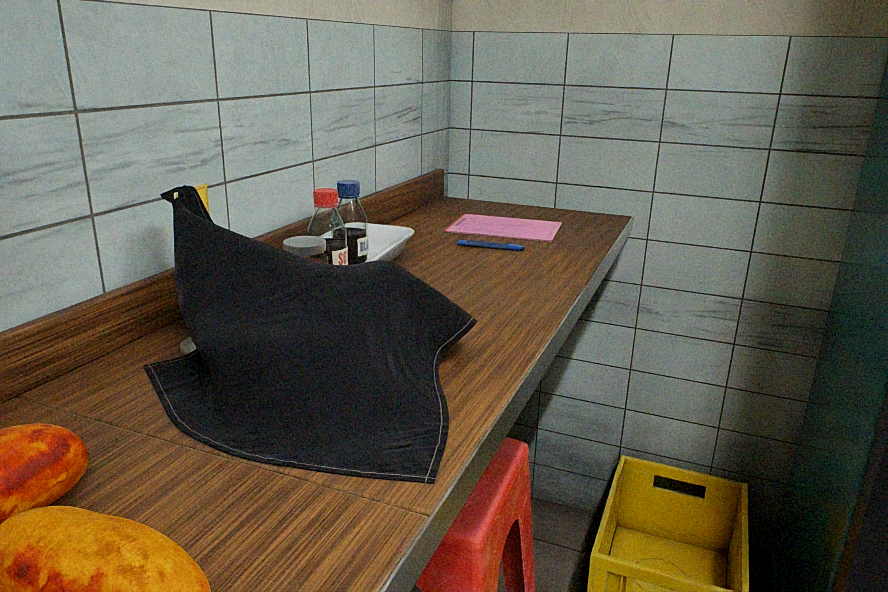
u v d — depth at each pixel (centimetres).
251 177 89.6
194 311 60.7
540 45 137.6
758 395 142.6
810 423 129.0
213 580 40.9
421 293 66.0
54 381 64.2
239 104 85.2
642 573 121.4
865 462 88.7
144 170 72.8
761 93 125.3
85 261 67.6
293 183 98.6
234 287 61.5
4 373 59.7
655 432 154.1
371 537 44.8
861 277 106.5
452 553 90.4
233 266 61.9
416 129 134.7
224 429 56.5
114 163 69.1
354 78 109.9
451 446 55.2
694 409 148.9
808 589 108.2
